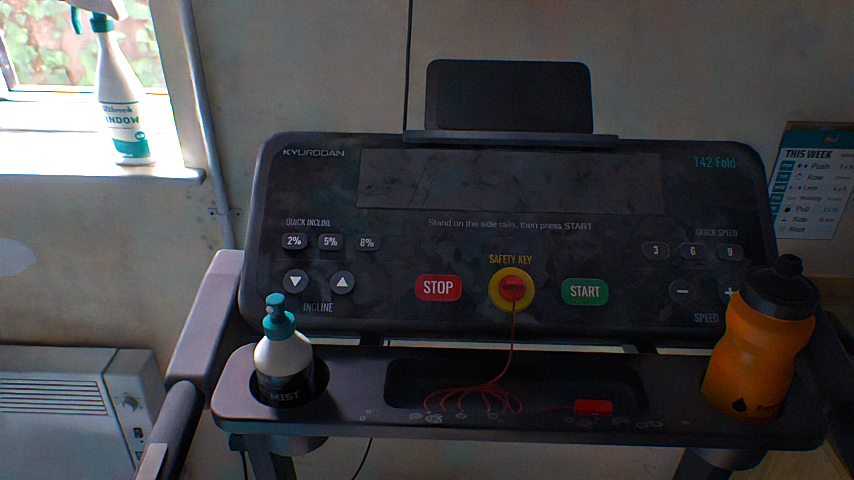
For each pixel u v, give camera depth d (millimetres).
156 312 1278
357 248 731
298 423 623
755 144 1050
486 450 1468
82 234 1184
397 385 706
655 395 656
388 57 992
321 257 731
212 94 1032
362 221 746
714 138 1047
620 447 1449
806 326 577
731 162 767
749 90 1002
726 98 1010
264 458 964
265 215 749
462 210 748
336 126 1055
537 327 702
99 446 1349
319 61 998
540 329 702
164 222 1165
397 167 769
